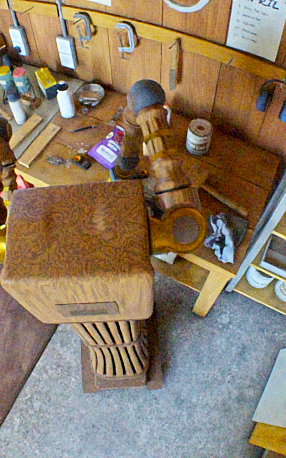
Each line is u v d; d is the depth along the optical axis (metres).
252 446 1.795
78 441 1.842
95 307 0.830
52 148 1.622
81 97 1.727
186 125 1.667
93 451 1.815
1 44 1.887
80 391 1.982
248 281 2.167
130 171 1.141
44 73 1.688
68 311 0.853
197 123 1.516
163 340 2.118
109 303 0.806
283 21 1.038
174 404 1.938
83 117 1.707
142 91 0.783
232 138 1.628
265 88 1.323
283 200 1.278
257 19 1.087
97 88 1.772
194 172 1.467
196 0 1.145
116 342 1.372
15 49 1.775
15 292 0.714
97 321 0.969
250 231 1.404
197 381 1.996
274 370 1.972
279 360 1.984
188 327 2.150
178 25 1.281
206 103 1.562
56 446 1.826
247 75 1.318
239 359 2.046
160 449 1.816
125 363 1.737
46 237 0.720
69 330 2.155
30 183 1.804
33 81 1.858
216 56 1.296
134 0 1.268
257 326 2.135
